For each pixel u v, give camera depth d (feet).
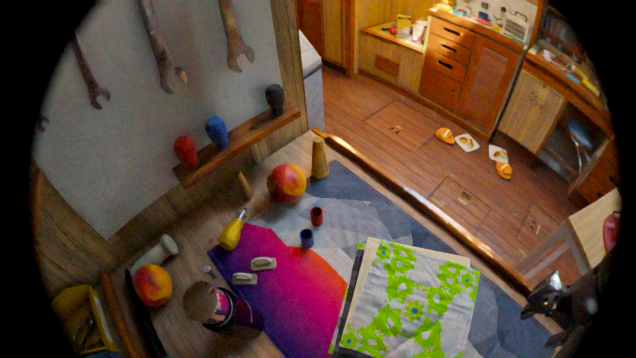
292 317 1.242
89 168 0.957
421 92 6.754
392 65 6.931
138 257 1.446
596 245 1.254
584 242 1.292
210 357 1.110
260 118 1.565
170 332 1.174
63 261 1.021
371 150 5.966
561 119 4.967
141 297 1.106
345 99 7.206
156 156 1.242
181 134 1.289
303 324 1.219
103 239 1.231
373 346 1.125
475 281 1.282
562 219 4.567
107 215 1.162
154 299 1.135
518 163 5.622
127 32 0.764
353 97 7.256
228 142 1.423
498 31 4.236
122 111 0.963
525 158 5.462
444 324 1.156
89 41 0.642
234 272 1.392
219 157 1.383
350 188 1.706
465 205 4.982
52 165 0.765
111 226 1.214
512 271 1.241
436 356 1.062
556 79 3.639
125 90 0.919
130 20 0.738
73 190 0.924
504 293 1.220
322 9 6.699
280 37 1.387
